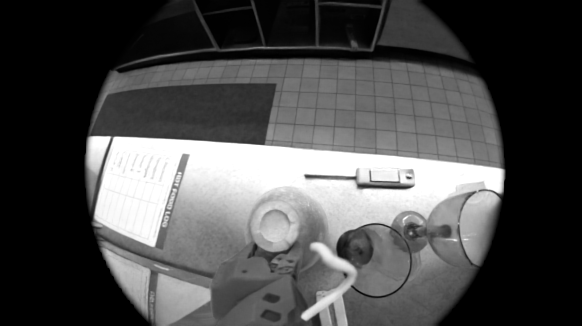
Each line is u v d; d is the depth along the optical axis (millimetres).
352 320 283
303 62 1617
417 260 299
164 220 372
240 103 1541
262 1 1305
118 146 451
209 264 336
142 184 405
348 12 1481
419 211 323
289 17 1548
